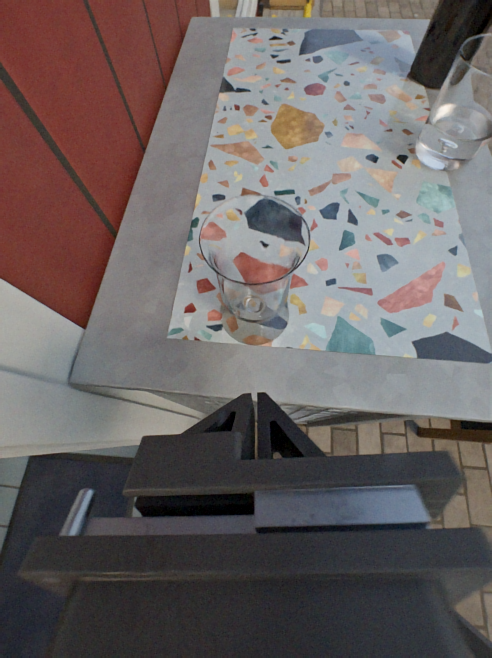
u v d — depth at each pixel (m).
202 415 0.934
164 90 0.445
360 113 0.384
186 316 0.275
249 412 0.112
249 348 0.263
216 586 0.057
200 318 0.274
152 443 0.083
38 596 0.994
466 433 0.959
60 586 0.067
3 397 0.188
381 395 0.243
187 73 0.438
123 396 0.375
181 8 0.486
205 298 0.282
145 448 0.082
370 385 0.246
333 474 0.069
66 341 0.257
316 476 0.070
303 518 0.065
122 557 0.060
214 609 0.055
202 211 0.325
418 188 0.329
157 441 0.083
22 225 0.208
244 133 0.375
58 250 0.247
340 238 0.305
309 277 0.287
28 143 0.208
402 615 0.051
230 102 0.402
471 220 0.311
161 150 0.371
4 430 0.192
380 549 0.056
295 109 0.392
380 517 0.063
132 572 0.058
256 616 0.053
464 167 0.343
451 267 0.287
